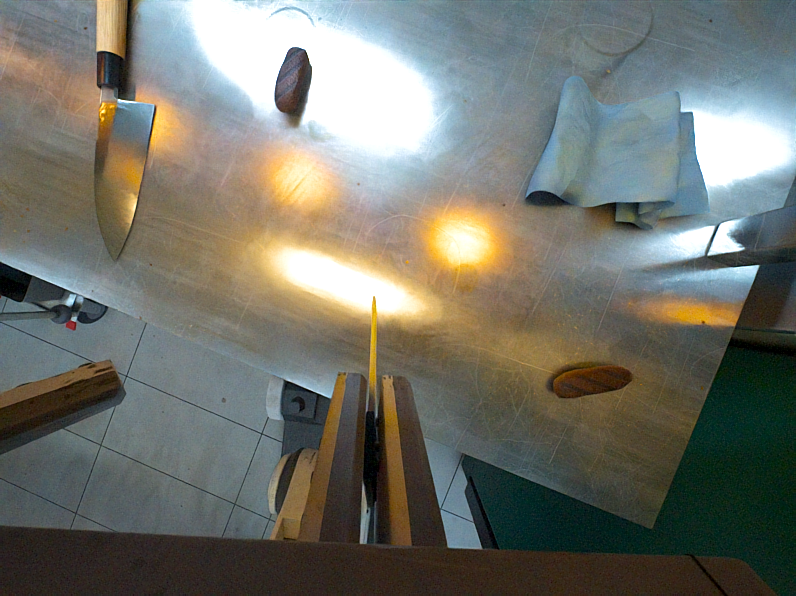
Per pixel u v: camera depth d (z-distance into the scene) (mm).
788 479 321
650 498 332
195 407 1285
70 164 364
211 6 356
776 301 319
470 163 341
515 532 726
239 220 354
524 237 338
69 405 70
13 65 368
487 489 933
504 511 802
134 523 1297
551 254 337
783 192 325
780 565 303
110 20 341
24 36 367
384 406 82
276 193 352
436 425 343
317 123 350
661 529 422
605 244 334
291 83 331
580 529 552
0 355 1327
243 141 354
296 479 620
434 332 343
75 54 364
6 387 1326
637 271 333
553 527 616
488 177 340
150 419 1294
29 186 366
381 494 68
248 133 353
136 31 360
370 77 347
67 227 364
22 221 367
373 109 347
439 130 343
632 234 333
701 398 329
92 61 363
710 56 329
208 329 355
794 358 354
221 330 355
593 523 531
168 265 358
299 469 636
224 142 355
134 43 360
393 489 56
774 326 312
